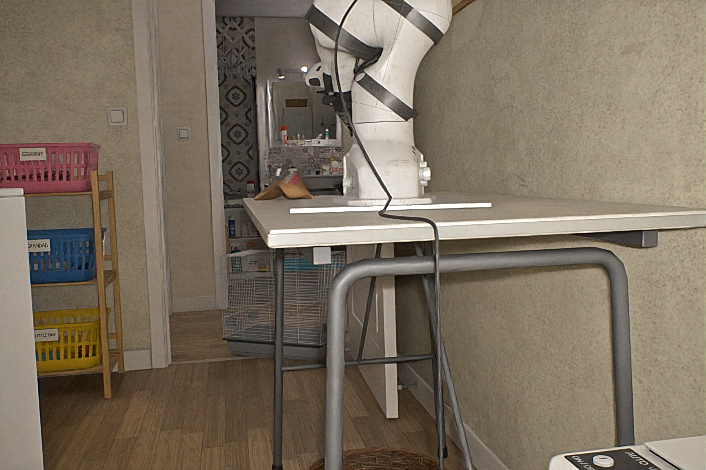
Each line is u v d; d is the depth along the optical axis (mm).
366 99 1179
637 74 1090
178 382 2755
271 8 6863
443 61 2035
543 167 1427
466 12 1828
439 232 813
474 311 1871
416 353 2484
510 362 1643
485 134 1735
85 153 2548
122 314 2933
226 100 7214
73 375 2899
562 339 1379
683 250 999
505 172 1621
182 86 4105
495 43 1646
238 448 2070
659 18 1030
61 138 2832
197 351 3236
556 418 1420
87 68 2830
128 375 2875
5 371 1565
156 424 2292
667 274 1038
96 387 2722
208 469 1928
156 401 2529
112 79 2852
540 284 1465
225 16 7144
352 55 1514
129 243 2916
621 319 970
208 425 2269
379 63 1169
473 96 1805
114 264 2873
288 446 2074
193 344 3374
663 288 1050
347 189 1233
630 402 982
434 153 2163
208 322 3873
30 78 2792
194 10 4085
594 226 851
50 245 2792
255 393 2587
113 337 2901
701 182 955
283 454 2015
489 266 926
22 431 1602
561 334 1382
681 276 1006
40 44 2789
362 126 1188
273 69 7288
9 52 2769
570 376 1353
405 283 2595
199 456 2019
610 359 1206
